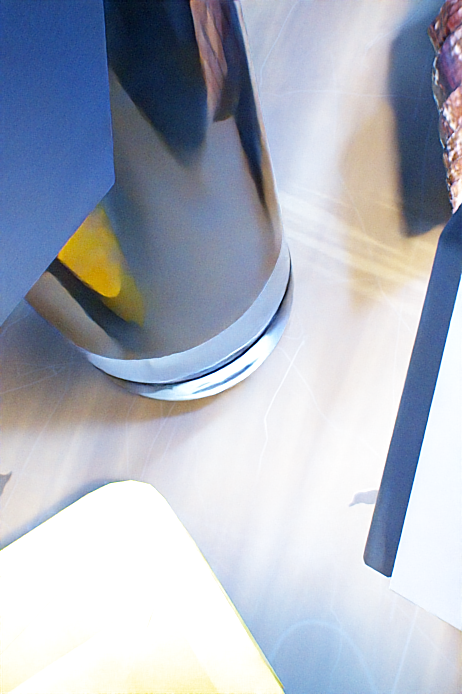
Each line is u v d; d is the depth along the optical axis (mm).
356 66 386
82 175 95
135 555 308
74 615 303
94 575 308
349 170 372
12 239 91
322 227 366
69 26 84
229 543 333
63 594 308
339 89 384
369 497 330
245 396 350
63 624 302
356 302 354
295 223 369
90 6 85
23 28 80
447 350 63
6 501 352
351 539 327
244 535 333
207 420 349
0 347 373
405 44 386
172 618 295
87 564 311
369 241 361
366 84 383
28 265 95
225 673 289
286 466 339
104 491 325
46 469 354
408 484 79
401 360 344
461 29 326
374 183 368
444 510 76
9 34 79
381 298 353
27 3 79
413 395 72
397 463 78
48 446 357
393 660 312
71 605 305
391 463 78
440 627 313
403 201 364
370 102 380
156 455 348
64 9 83
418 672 310
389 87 381
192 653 290
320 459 337
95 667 294
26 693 295
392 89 380
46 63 84
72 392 362
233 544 333
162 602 297
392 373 343
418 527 79
